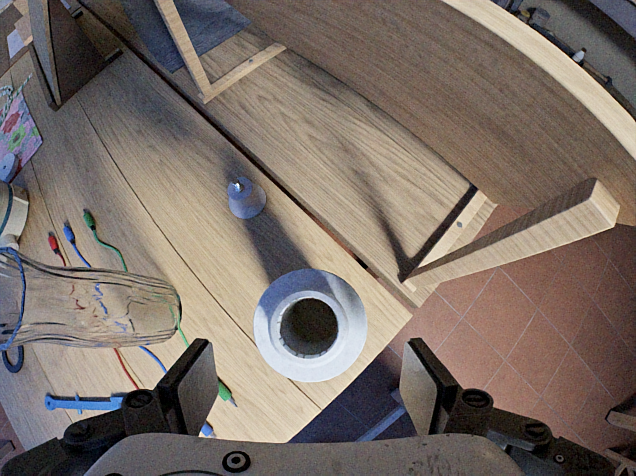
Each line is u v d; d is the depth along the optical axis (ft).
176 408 0.259
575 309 3.442
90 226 1.057
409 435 3.056
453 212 1.099
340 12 0.413
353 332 0.510
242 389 0.918
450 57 0.309
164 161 1.174
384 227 1.082
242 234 1.077
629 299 3.434
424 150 1.179
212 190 1.129
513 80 0.243
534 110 0.258
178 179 1.146
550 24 4.219
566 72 0.175
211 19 1.399
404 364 0.380
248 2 0.754
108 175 1.162
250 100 1.260
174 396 0.257
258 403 0.904
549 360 3.248
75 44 1.125
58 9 0.900
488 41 0.216
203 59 1.361
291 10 0.581
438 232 1.076
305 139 1.192
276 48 1.317
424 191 1.124
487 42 0.219
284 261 1.048
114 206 1.116
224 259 1.050
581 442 2.816
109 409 0.852
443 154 1.044
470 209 1.061
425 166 1.159
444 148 0.919
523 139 0.349
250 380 0.928
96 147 1.213
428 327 3.451
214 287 1.020
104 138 1.227
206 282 1.025
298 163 1.159
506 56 0.215
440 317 3.483
